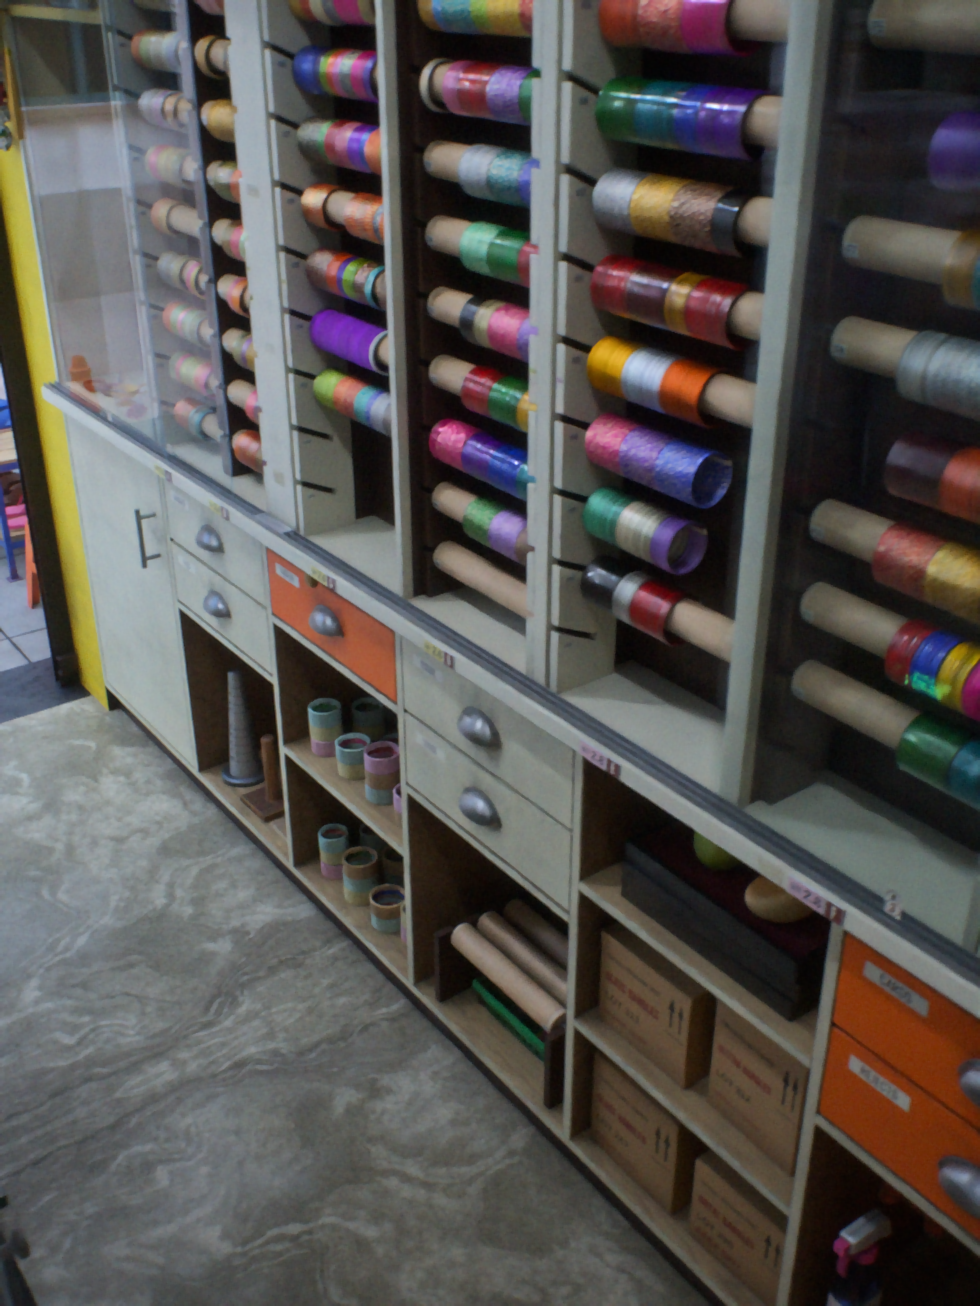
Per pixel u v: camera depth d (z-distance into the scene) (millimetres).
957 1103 1435
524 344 1730
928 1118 1477
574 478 1705
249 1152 2266
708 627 1617
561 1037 2162
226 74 2260
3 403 4502
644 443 1610
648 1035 1946
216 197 2371
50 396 3107
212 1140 2288
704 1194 1941
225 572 2661
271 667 2608
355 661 2304
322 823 2811
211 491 2515
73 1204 2171
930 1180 1502
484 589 1987
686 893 1766
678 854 1863
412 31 1739
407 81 1776
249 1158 2254
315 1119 2330
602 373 1619
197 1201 2177
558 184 1545
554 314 1613
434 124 1805
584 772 1839
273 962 2692
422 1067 2438
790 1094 1730
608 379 1614
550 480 1710
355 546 2297
